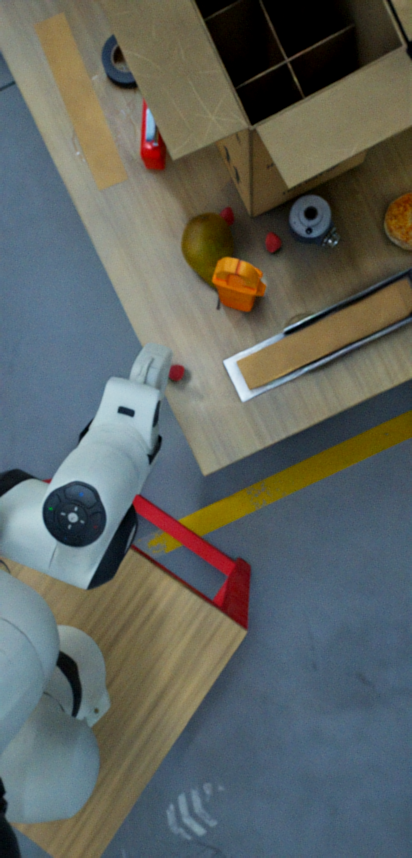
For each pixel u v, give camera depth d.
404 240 1.137
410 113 0.825
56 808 0.859
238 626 1.227
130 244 1.187
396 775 1.910
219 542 1.946
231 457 1.171
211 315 1.178
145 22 0.854
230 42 1.045
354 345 1.136
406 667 1.915
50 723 0.888
